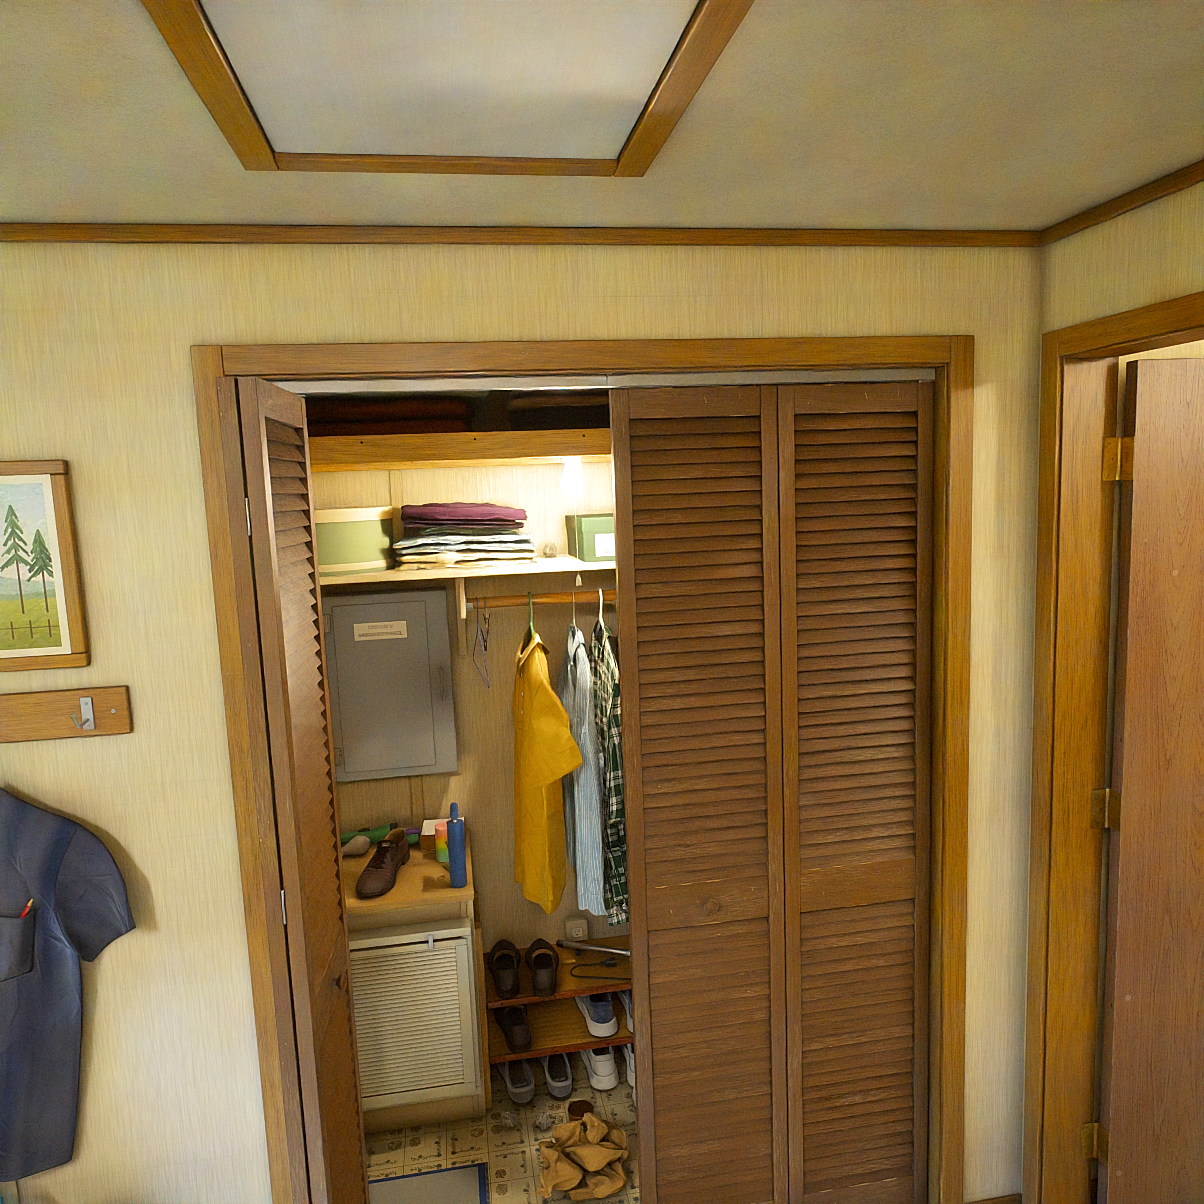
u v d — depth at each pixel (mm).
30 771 1705
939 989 2103
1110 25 1027
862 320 1875
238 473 1442
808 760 2021
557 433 2174
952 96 1204
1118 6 985
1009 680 2035
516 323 1757
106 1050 1792
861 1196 2178
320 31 960
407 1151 2515
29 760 1702
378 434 2247
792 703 1991
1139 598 1929
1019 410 1960
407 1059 2511
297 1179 1602
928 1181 2212
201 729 1748
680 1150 2086
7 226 1573
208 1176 1859
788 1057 2097
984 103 1231
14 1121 1707
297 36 969
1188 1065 2094
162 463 1679
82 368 1636
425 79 1081
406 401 2238
